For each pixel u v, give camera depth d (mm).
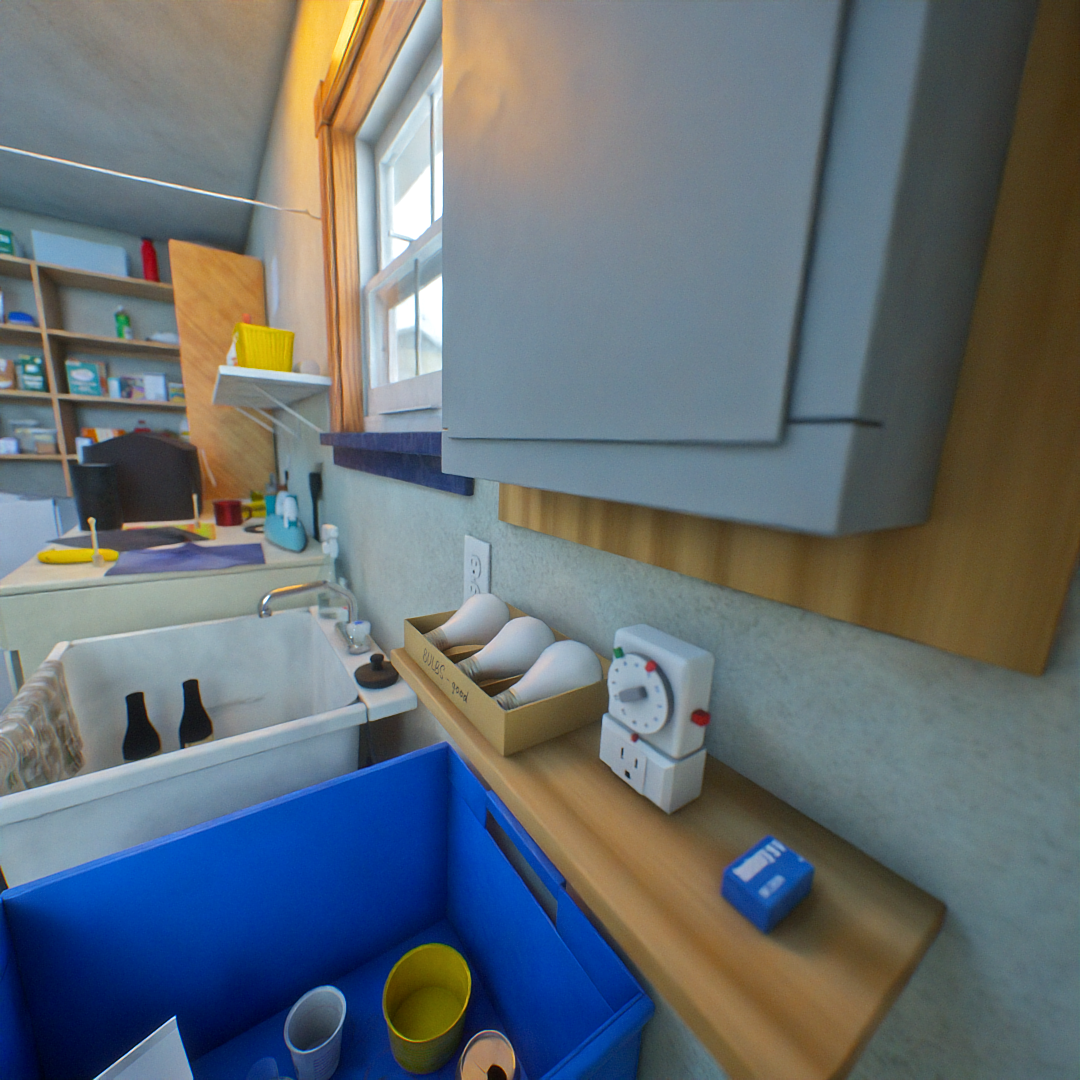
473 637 501
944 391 207
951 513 220
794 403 183
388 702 779
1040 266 191
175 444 1620
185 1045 582
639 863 259
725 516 211
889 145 152
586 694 380
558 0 266
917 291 173
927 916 236
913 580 234
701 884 248
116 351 2834
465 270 382
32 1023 489
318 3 1083
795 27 167
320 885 643
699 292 208
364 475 1088
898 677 253
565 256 279
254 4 1272
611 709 334
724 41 189
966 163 175
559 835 276
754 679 322
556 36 270
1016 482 201
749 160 185
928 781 245
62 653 901
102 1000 521
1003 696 219
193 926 560
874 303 159
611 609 435
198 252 2071
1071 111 181
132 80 1566
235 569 1122
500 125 324
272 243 1958
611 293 251
